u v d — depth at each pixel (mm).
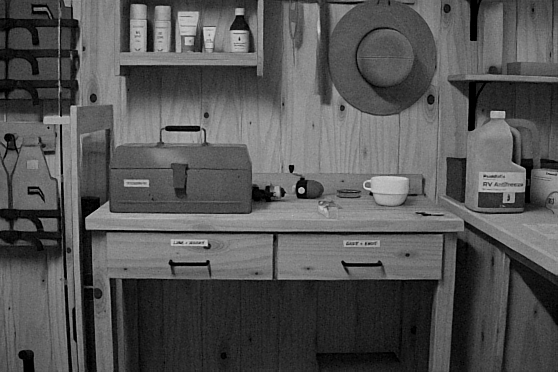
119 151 2050
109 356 2052
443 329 2073
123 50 2324
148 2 2441
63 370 2581
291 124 2503
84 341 2042
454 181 2418
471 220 2137
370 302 2584
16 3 2325
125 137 2491
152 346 2579
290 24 2409
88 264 2347
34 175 2408
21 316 2553
